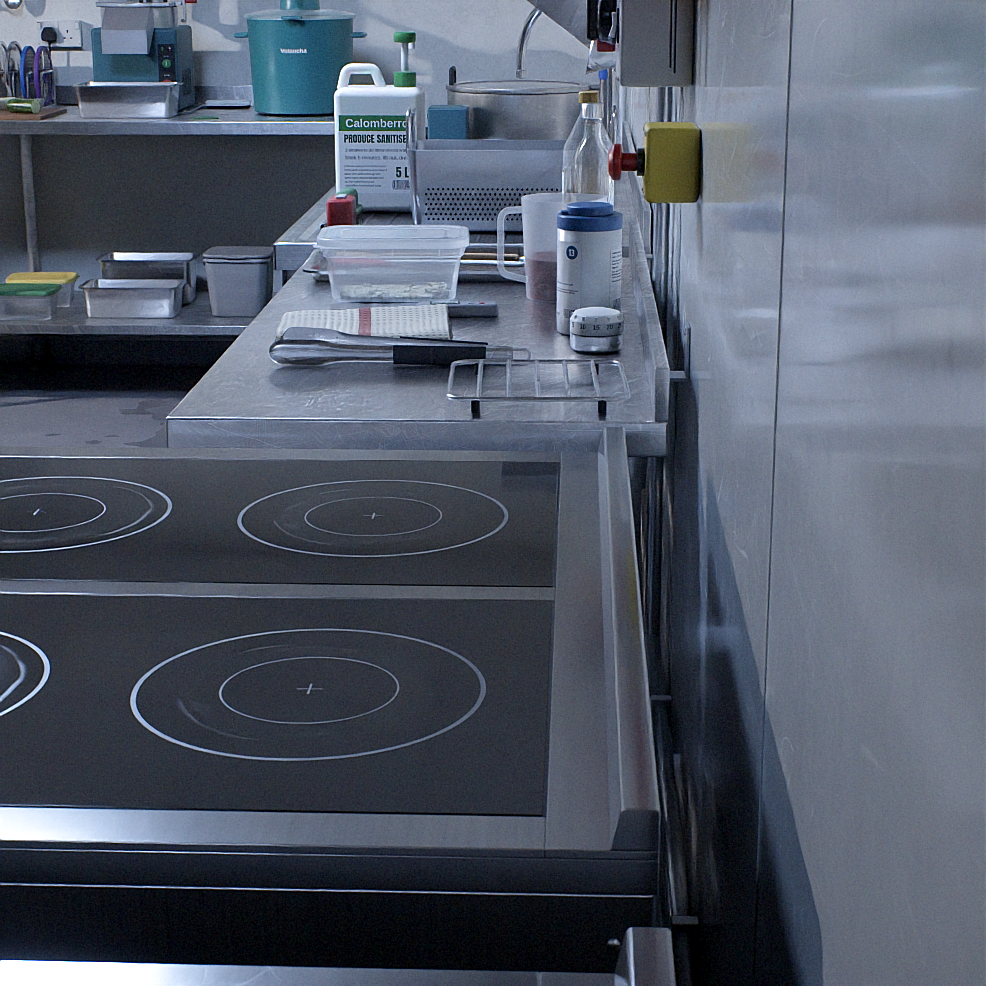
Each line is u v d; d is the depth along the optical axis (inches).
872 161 33.35
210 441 82.72
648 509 107.36
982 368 24.12
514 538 65.45
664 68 86.44
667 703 98.71
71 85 229.12
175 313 239.74
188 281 247.67
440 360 92.78
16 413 235.96
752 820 54.28
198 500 70.04
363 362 93.53
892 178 31.20
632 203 152.36
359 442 82.44
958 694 25.41
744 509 57.90
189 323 236.03
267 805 45.02
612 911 43.21
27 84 242.56
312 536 65.71
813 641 40.87
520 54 179.67
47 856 43.43
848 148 36.34
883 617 31.64
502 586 60.59
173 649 55.10
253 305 239.34
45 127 227.37
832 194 38.56
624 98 203.87
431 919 43.46
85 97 229.55
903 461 29.87
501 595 59.67
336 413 83.22
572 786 46.02
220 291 238.93
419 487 71.70
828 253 39.08
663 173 80.51
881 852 31.59
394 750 48.11
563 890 43.10
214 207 256.77
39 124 227.31
